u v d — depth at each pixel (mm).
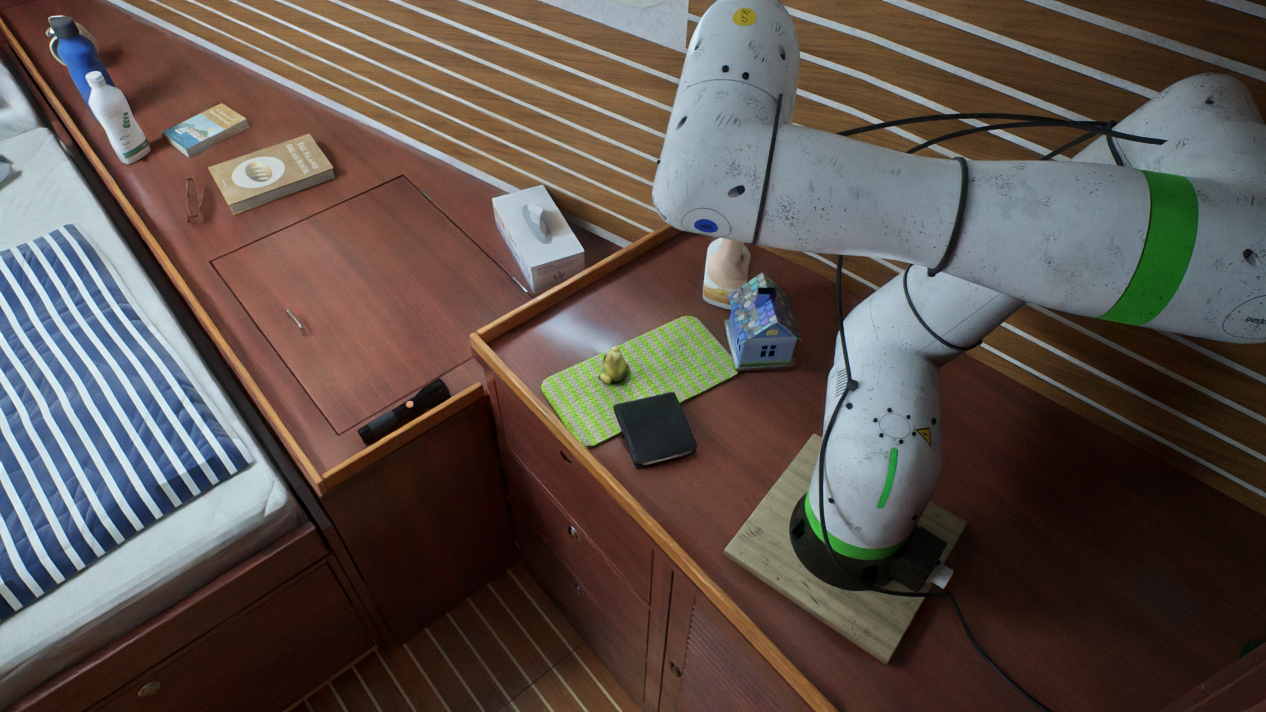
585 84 1498
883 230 671
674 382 1292
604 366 1265
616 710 1744
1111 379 1194
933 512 1135
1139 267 629
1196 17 869
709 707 1359
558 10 1424
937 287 956
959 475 1192
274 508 1341
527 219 1683
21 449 1335
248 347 1546
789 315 1289
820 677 1004
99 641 1248
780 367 1309
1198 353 1081
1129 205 627
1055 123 789
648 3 1303
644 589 1306
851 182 661
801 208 668
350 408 1457
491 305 1622
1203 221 620
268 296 1632
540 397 1276
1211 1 855
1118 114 975
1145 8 895
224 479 1361
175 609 1289
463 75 1681
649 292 1425
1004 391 1292
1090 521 1145
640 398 1251
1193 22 873
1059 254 639
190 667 1384
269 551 1354
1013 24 995
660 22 1321
